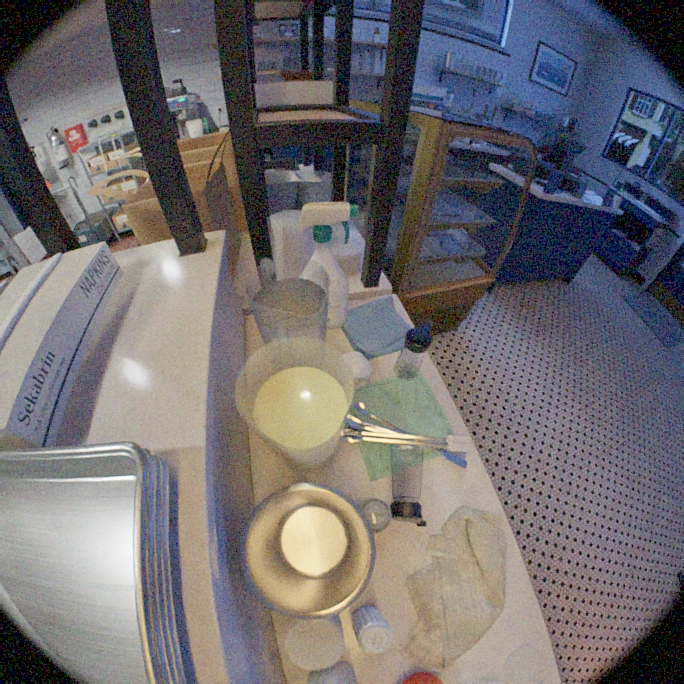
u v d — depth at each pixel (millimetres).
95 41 1152
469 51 2002
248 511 313
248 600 210
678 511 863
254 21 722
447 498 361
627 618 570
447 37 1874
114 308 295
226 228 619
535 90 2363
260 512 229
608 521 953
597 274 2544
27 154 187
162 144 242
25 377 158
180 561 141
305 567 297
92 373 232
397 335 557
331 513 345
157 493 144
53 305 215
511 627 229
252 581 187
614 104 1964
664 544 765
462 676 192
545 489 1119
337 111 574
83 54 1193
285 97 602
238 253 732
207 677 91
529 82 2277
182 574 135
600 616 636
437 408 458
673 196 1756
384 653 225
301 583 258
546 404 1445
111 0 96
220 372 331
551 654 186
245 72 265
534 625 224
